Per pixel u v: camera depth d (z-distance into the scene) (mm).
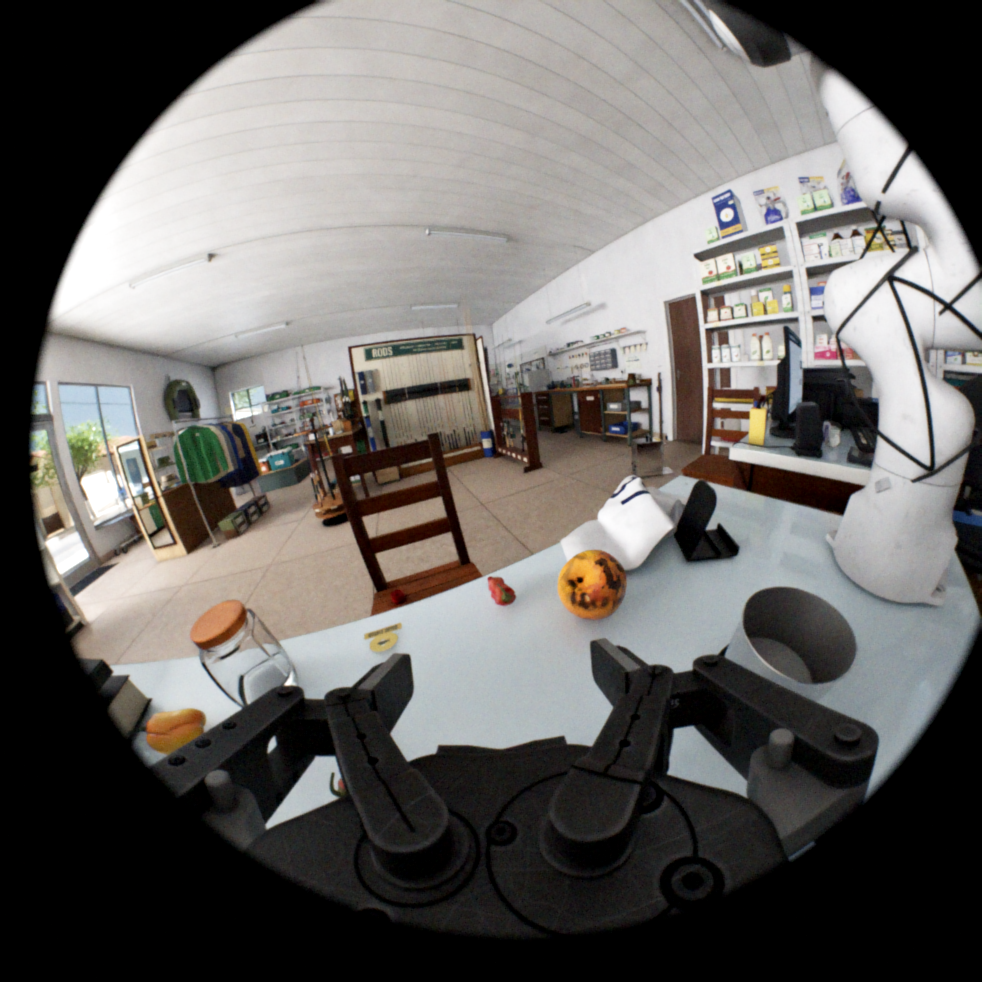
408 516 2223
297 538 1881
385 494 713
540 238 3218
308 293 3170
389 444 3358
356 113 802
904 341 90
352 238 2295
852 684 72
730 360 1497
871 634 94
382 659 207
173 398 2613
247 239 1485
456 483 2982
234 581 1191
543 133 1334
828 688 60
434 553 1616
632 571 306
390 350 3213
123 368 1455
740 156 1206
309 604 1100
